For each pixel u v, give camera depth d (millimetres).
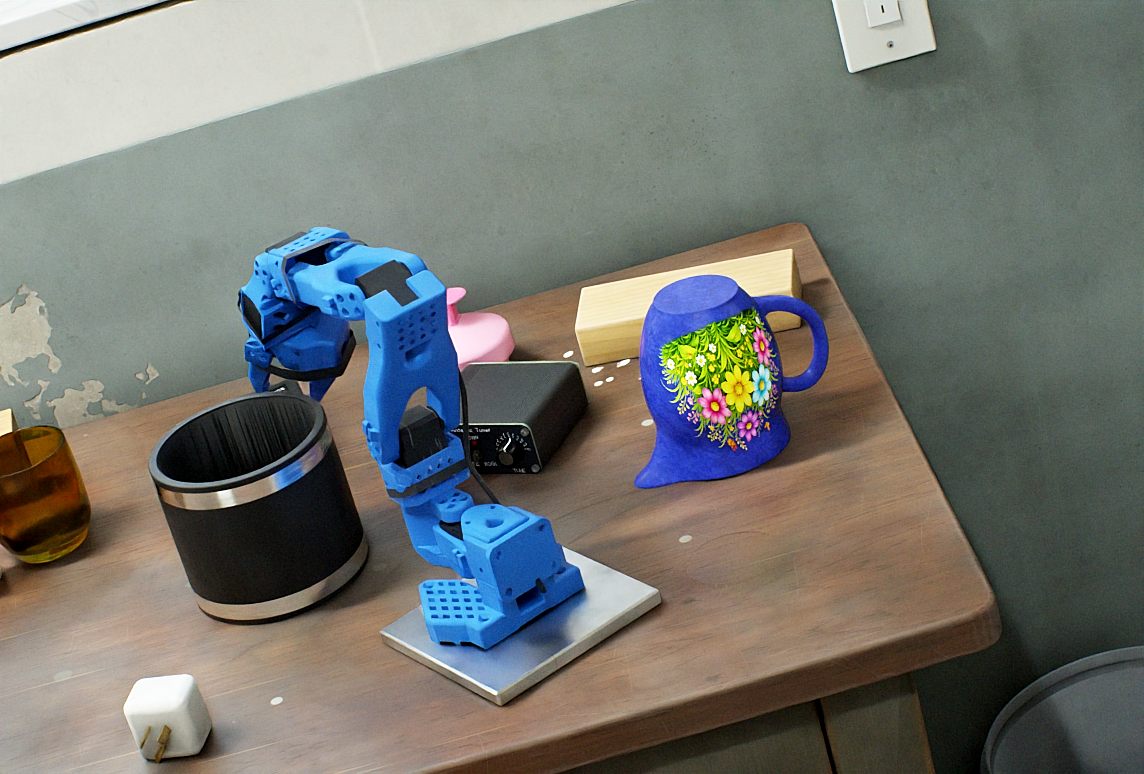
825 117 2359
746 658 1835
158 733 1889
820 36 2328
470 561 1905
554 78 2319
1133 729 2600
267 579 2011
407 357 1880
